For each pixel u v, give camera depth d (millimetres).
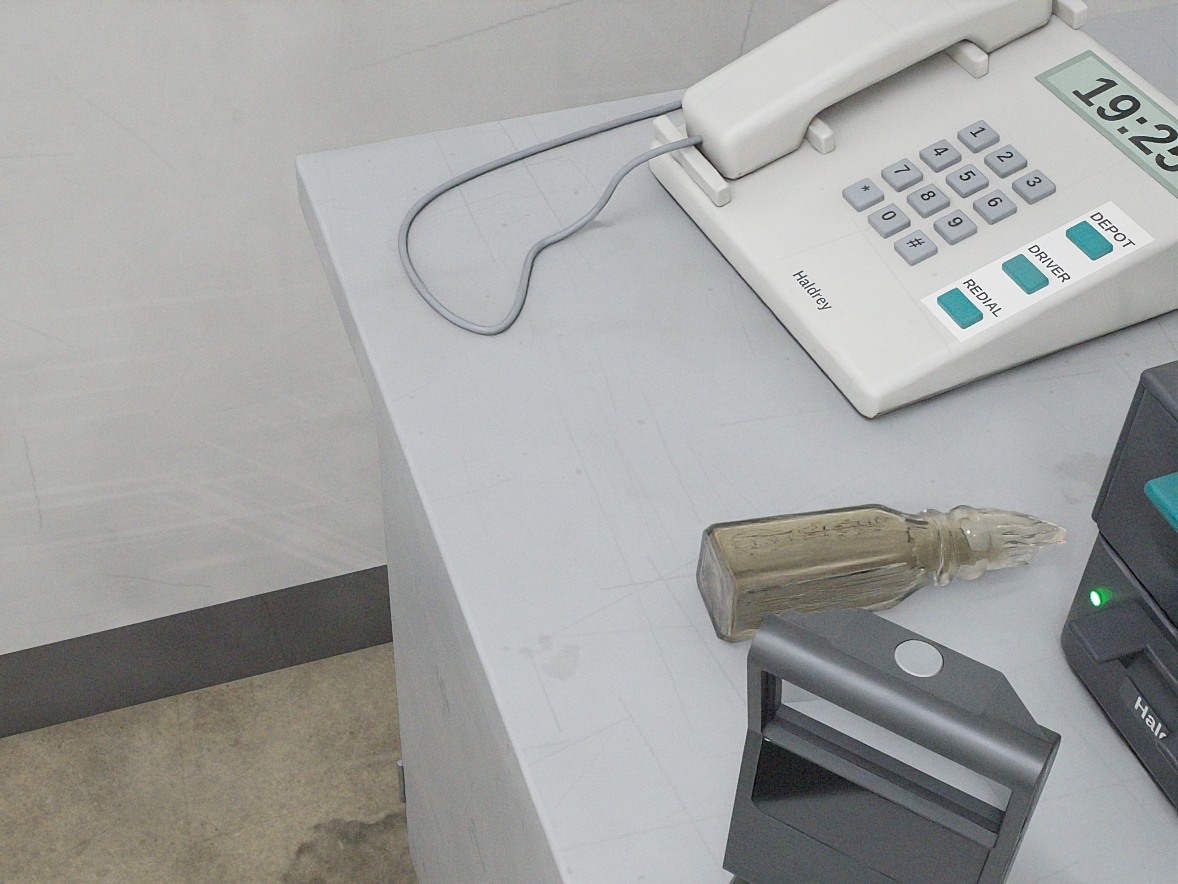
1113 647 574
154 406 1309
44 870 1426
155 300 1240
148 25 1089
